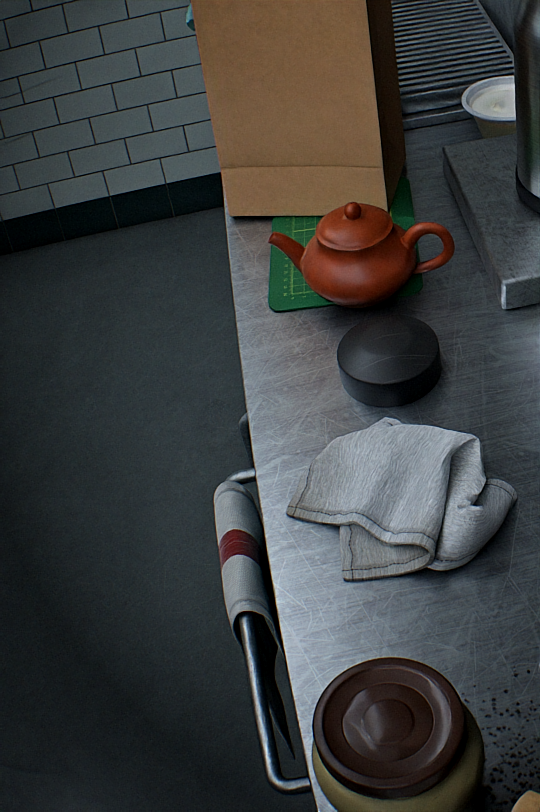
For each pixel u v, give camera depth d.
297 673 0.596
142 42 2.261
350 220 0.834
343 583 0.649
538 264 0.853
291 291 0.876
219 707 1.512
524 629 0.622
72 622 1.622
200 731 1.475
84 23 2.184
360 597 0.641
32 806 1.326
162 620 1.638
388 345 0.773
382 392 0.762
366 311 0.858
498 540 0.676
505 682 0.593
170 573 1.716
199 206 2.565
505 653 0.608
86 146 2.369
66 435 1.970
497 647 0.612
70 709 1.484
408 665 0.483
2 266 2.417
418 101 1.077
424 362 0.771
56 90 2.254
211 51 0.866
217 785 1.402
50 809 1.328
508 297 0.846
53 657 1.561
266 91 0.884
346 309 0.860
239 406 2.038
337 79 0.871
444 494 0.665
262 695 0.683
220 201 2.576
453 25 1.190
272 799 1.390
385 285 0.833
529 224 0.896
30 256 2.446
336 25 0.840
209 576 1.714
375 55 0.882
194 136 2.447
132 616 1.641
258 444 0.744
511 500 0.690
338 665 0.601
